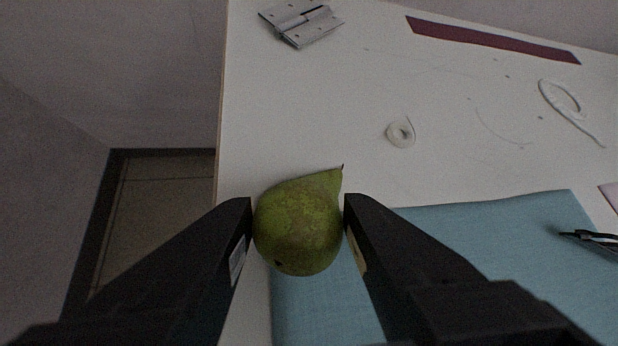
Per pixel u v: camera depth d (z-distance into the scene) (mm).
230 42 217
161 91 605
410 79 271
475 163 234
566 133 314
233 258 83
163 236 837
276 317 127
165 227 851
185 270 66
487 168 235
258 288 132
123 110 656
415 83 270
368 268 83
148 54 495
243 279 132
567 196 247
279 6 246
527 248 198
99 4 390
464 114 268
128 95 603
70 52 466
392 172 199
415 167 209
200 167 989
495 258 184
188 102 662
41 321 566
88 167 735
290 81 215
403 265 69
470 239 186
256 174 164
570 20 566
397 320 59
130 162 922
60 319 613
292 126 192
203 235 83
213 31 465
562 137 306
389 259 71
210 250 74
